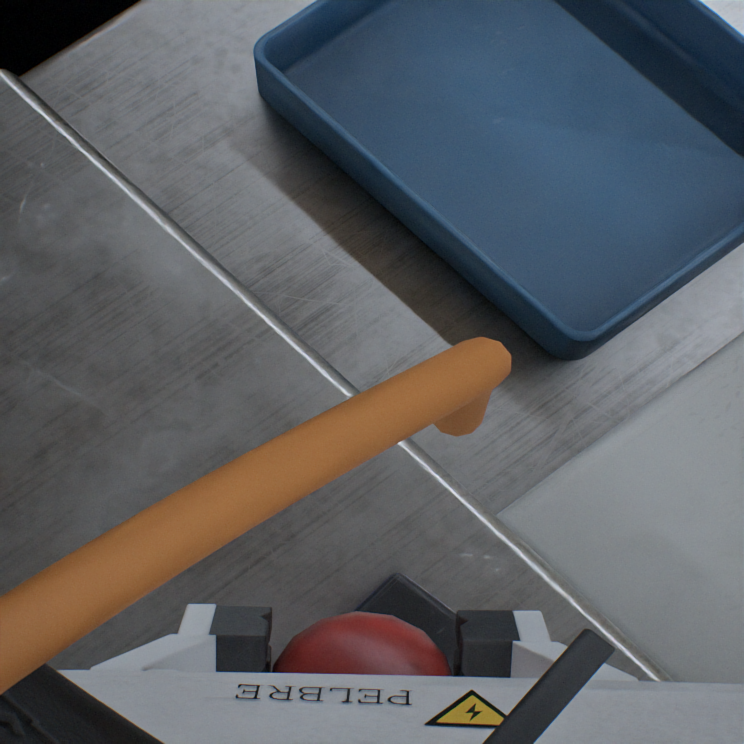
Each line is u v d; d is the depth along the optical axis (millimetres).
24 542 313
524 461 426
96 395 323
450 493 318
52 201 335
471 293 440
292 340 328
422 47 459
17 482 317
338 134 422
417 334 436
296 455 84
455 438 428
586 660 117
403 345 435
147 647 241
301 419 322
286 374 325
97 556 75
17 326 327
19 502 316
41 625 72
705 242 443
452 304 439
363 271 442
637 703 207
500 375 100
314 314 437
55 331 327
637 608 341
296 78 455
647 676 309
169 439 320
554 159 450
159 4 465
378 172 420
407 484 319
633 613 341
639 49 461
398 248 444
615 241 443
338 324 437
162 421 321
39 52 598
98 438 320
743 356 359
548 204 446
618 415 431
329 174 450
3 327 327
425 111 453
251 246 443
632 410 431
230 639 249
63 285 330
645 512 347
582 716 203
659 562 344
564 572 343
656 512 347
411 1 464
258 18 464
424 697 207
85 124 453
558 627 311
